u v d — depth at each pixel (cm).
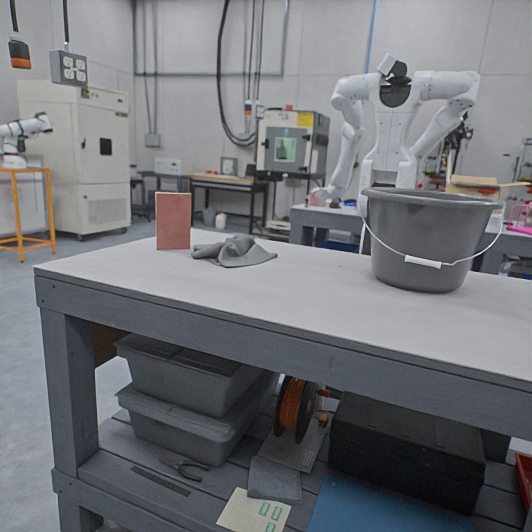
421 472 107.9
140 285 91.2
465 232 93.2
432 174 528.6
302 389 121.6
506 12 482.3
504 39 488.9
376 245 104.8
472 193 232.7
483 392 65.5
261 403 140.7
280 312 81.5
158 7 648.7
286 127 492.6
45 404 183.4
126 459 117.6
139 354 112.4
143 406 116.5
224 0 606.1
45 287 99.8
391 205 96.4
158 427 119.7
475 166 530.8
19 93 468.8
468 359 67.2
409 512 105.9
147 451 120.7
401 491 111.5
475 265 278.8
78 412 109.8
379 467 112.3
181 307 84.8
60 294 98.3
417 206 92.1
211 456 114.9
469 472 102.9
